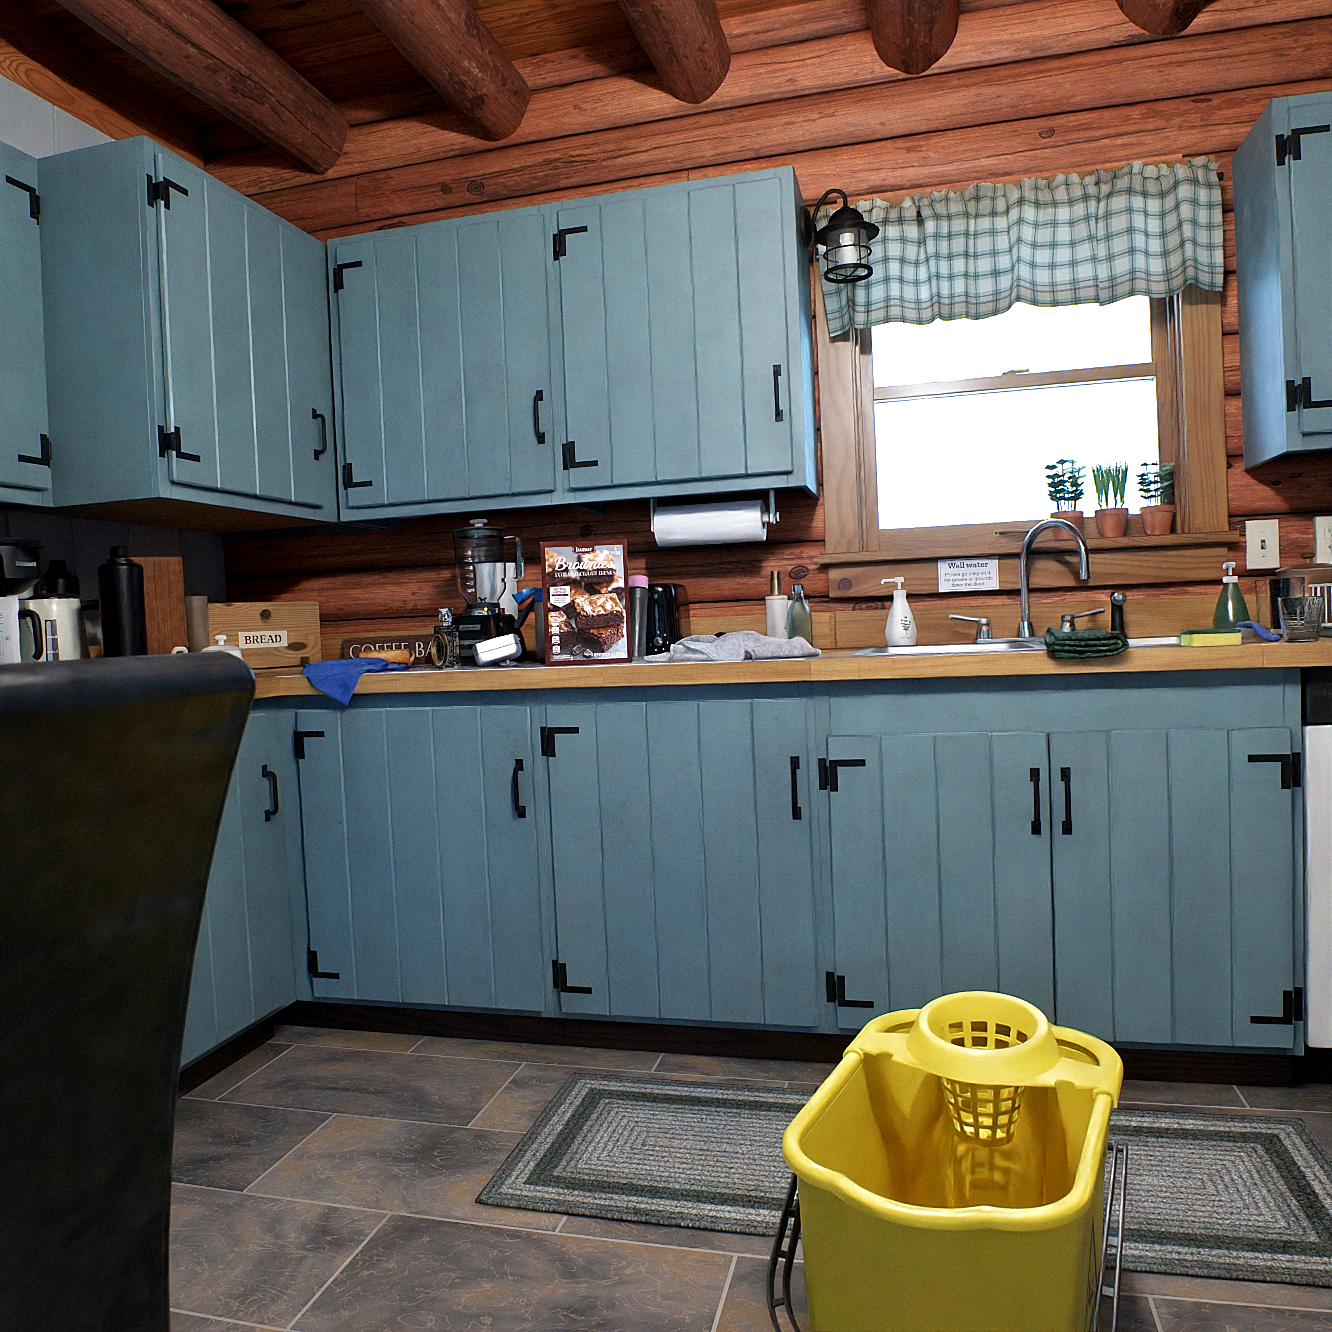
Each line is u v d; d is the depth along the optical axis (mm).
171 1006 662
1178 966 1960
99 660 546
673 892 2212
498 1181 1791
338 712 2403
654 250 2453
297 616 2897
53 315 2153
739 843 2170
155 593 2337
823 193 2685
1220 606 2367
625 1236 1626
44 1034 561
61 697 506
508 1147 1927
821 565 2714
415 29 2356
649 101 2782
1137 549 2498
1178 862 1951
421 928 2372
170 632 2358
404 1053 2388
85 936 574
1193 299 2437
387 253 2632
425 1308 1465
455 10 2402
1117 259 2415
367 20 2639
